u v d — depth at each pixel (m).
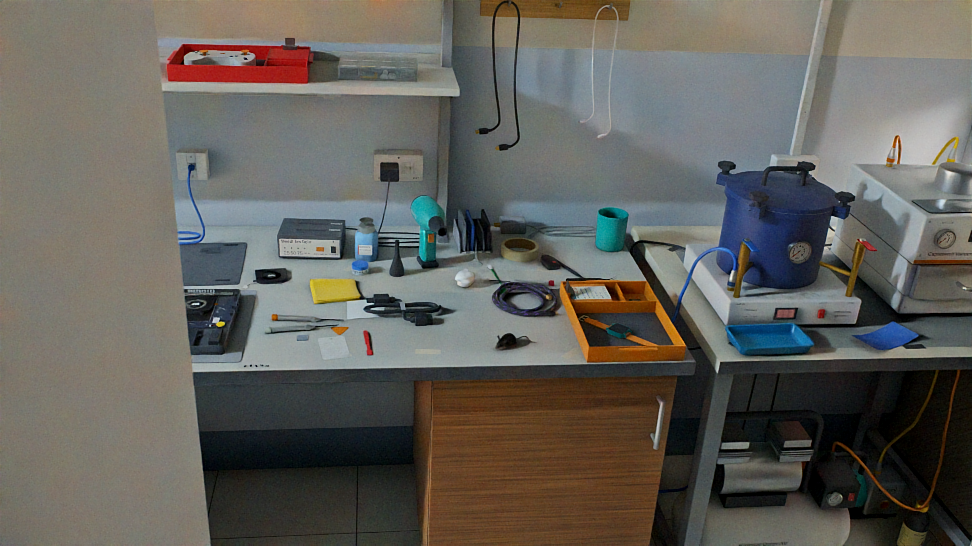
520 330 1.922
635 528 2.061
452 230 2.377
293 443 2.655
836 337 1.967
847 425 2.873
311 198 2.331
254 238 2.269
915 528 2.436
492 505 1.983
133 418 0.720
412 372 1.774
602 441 1.941
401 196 2.358
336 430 2.653
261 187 2.303
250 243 2.241
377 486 2.639
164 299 0.819
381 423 2.661
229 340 1.822
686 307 2.056
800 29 2.288
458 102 2.266
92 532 0.621
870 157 2.469
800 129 2.390
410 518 2.525
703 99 2.339
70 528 0.578
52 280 0.545
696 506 2.081
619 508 2.029
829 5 2.253
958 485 2.528
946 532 2.402
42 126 0.529
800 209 1.919
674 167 2.413
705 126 2.372
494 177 2.365
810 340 1.898
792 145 2.415
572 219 2.445
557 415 1.897
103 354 0.644
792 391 2.788
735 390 2.761
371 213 2.369
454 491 1.953
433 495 1.951
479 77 2.245
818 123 2.406
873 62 2.350
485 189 2.377
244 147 2.252
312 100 2.221
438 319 1.947
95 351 0.626
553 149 2.351
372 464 2.722
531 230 2.404
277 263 2.149
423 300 2.021
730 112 2.363
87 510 0.611
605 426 1.925
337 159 2.294
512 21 2.194
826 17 2.266
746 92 2.344
